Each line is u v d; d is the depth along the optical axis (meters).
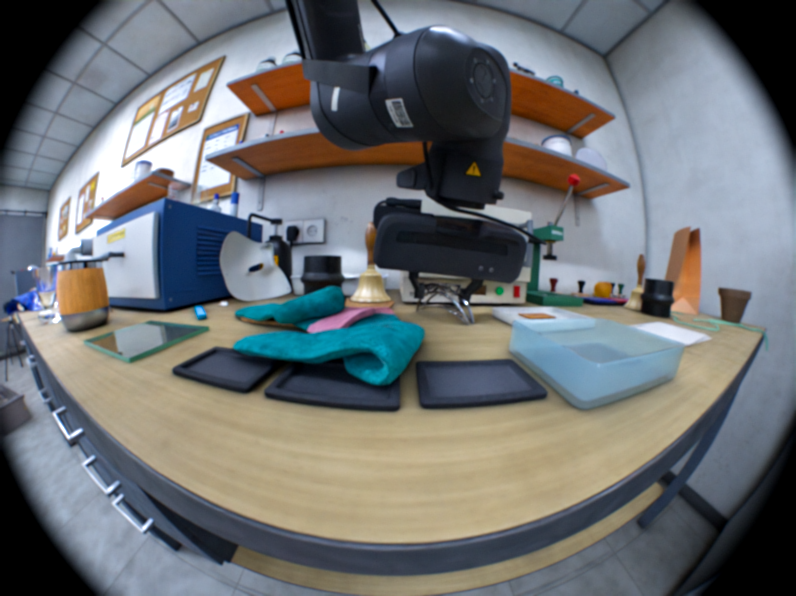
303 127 0.614
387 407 0.097
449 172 0.185
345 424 0.086
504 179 0.659
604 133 0.602
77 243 0.469
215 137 0.584
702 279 0.379
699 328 0.169
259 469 0.053
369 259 0.410
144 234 0.208
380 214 0.246
